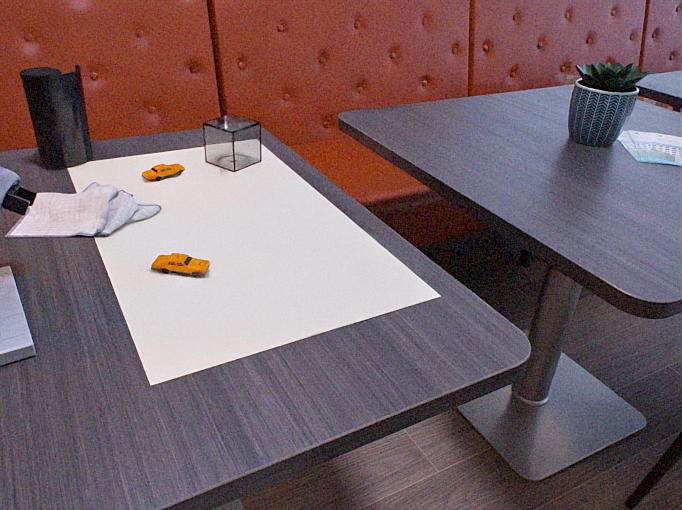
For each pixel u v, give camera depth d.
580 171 1.164
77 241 0.833
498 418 1.569
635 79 1.205
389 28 2.149
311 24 2.002
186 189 1.001
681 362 1.828
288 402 0.581
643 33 2.837
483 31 2.363
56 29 1.648
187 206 0.945
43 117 0.999
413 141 1.273
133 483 0.493
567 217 0.979
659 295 0.784
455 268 2.250
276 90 2.004
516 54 2.470
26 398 0.570
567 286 1.418
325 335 0.675
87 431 0.538
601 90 1.265
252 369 0.620
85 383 0.591
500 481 1.407
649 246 0.903
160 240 0.846
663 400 1.677
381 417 0.570
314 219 0.927
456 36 2.306
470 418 1.563
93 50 1.704
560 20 2.539
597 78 1.257
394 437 1.508
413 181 1.838
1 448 0.518
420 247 1.939
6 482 0.488
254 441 0.537
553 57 2.573
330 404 0.581
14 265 0.772
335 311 0.716
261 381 0.605
